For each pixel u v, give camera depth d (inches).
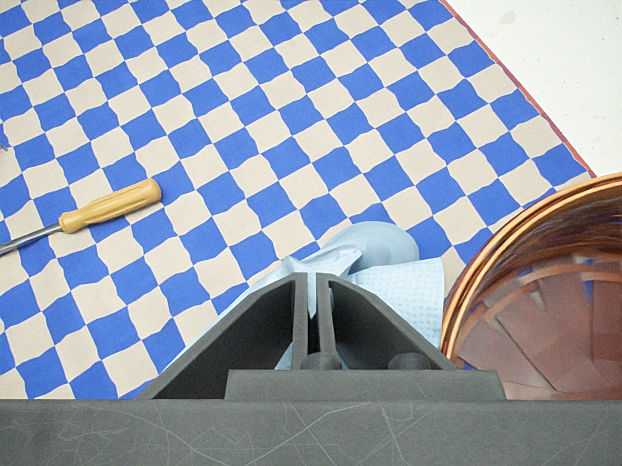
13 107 18.58
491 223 16.02
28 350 15.60
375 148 17.17
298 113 17.79
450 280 15.43
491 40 18.36
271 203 16.73
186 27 19.32
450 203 16.36
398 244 9.20
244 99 18.11
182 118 18.00
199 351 3.21
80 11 19.88
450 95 17.67
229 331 3.42
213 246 16.35
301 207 16.62
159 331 15.47
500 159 16.77
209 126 17.83
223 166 17.28
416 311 4.56
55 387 15.18
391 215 16.33
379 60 18.32
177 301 15.48
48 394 15.13
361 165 16.99
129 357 15.29
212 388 3.48
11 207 17.23
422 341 3.28
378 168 16.92
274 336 4.03
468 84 17.78
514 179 16.51
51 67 19.07
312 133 17.50
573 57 17.92
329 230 16.17
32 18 19.91
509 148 16.88
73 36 19.50
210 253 16.27
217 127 17.80
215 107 18.07
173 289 15.63
